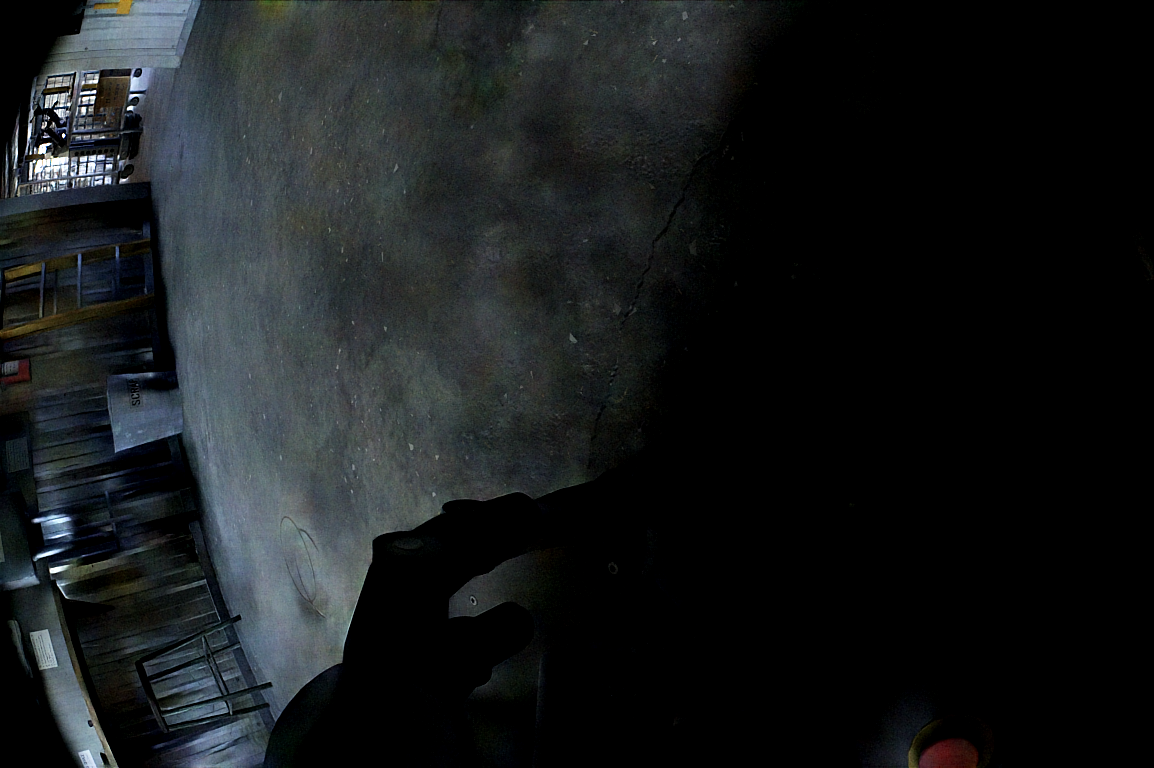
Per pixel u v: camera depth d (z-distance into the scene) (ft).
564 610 1.065
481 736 0.228
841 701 0.717
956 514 1.011
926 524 0.855
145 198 9.247
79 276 7.175
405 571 0.434
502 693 1.240
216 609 7.166
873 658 0.682
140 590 6.383
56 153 9.582
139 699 5.396
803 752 0.230
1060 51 0.512
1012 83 0.721
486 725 0.237
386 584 0.410
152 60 6.817
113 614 5.813
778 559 0.780
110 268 8.292
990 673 0.566
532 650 1.144
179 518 7.162
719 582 0.480
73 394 6.792
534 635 1.132
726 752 0.238
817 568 0.744
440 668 0.345
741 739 0.246
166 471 7.694
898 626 0.659
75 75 8.146
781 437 1.508
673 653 0.625
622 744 0.177
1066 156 0.672
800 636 0.759
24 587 4.599
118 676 5.355
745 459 1.328
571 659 0.233
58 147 9.355
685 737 0.242
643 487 0.979
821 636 0.736
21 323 6.197
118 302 7.635
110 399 6.238
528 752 0.215
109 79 9.604
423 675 0.314
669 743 0.231
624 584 0.962
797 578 0.759
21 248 6.584
